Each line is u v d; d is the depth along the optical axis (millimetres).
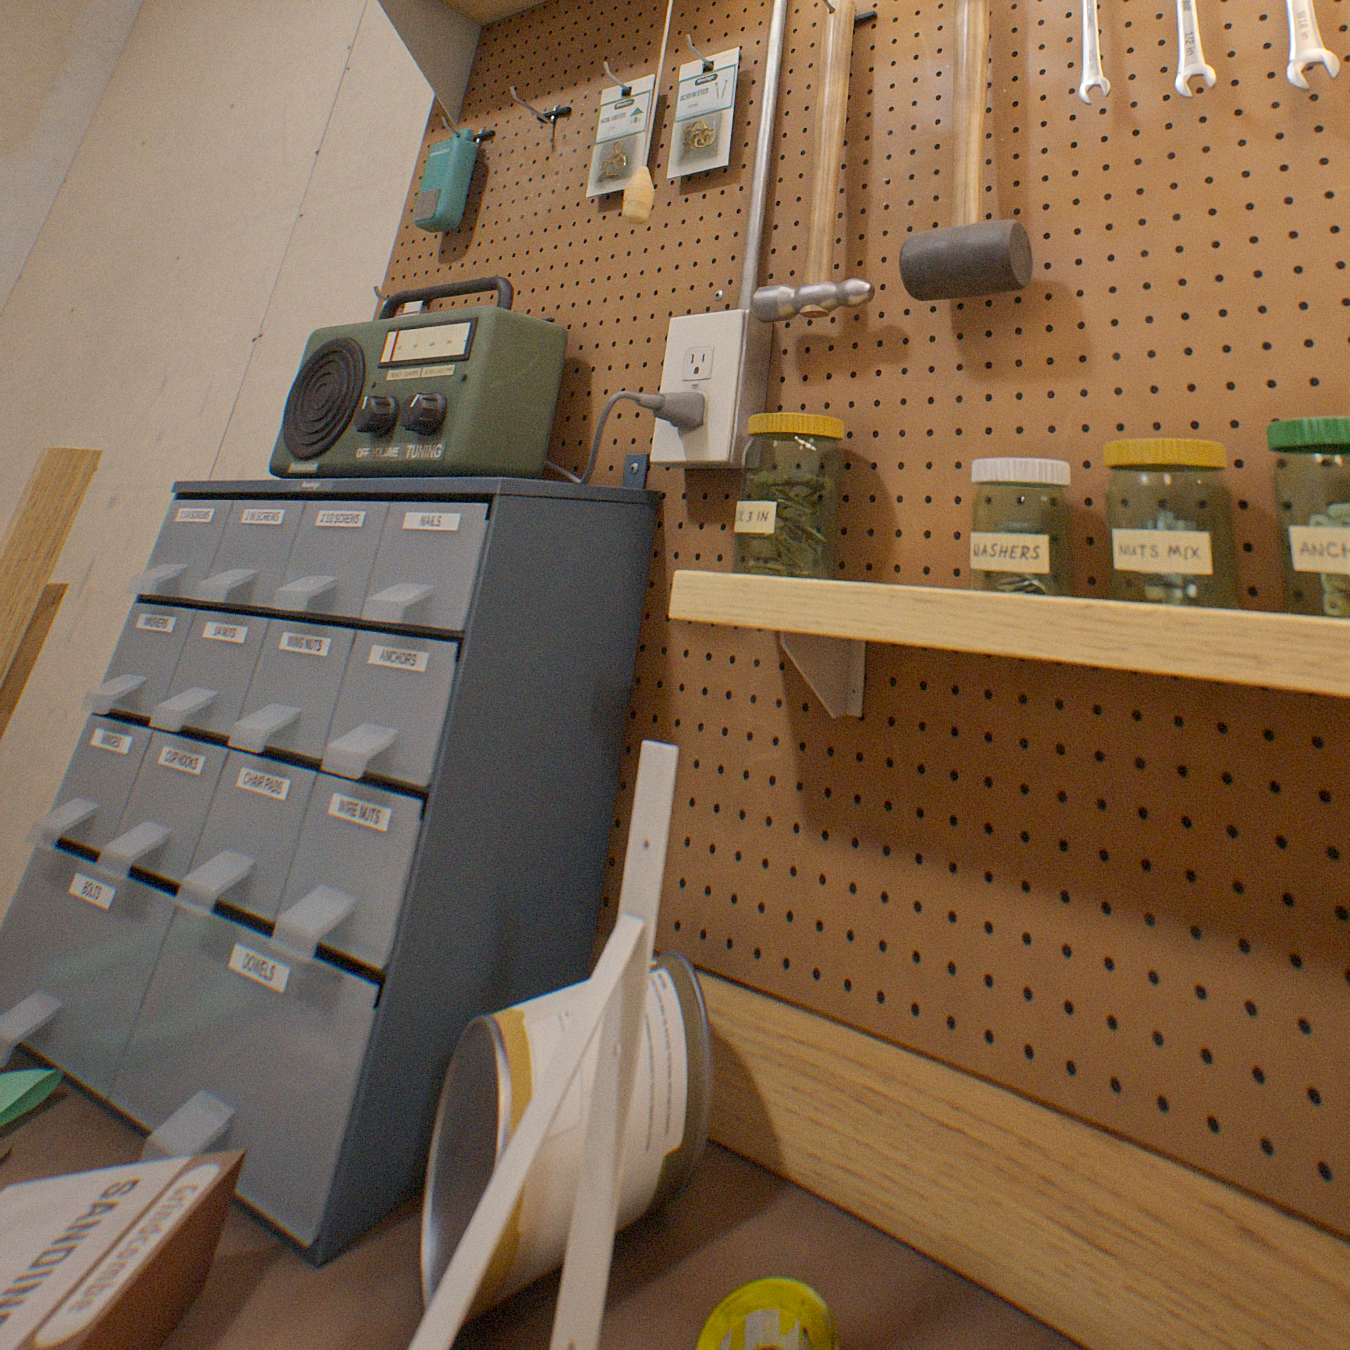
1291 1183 413
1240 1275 416
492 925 570
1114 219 618
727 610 539
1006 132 693
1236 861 459
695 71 896
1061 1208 455
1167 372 562
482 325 761
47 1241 438
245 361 1295
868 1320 445
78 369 1603
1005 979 496
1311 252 542
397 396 779
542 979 597
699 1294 456
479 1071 480
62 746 1168
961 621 460
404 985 520
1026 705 538
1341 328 518
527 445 781
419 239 1104
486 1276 425
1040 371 608
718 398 695
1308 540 419
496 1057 463
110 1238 436
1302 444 437
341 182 1337
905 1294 459
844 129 750
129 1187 464
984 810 531
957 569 591
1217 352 551
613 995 409
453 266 1042
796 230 774
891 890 543
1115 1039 462
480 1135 460
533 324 805
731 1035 569
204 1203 455
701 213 847
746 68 887
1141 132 631
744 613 532
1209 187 590
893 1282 465
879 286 706
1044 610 440
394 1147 509
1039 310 625
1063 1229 453
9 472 1588
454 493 640
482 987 560
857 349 696
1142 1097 449
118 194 1826
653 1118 480
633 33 1014
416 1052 523
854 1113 517
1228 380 541
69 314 1723
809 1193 518
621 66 1004
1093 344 595
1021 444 597
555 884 613
